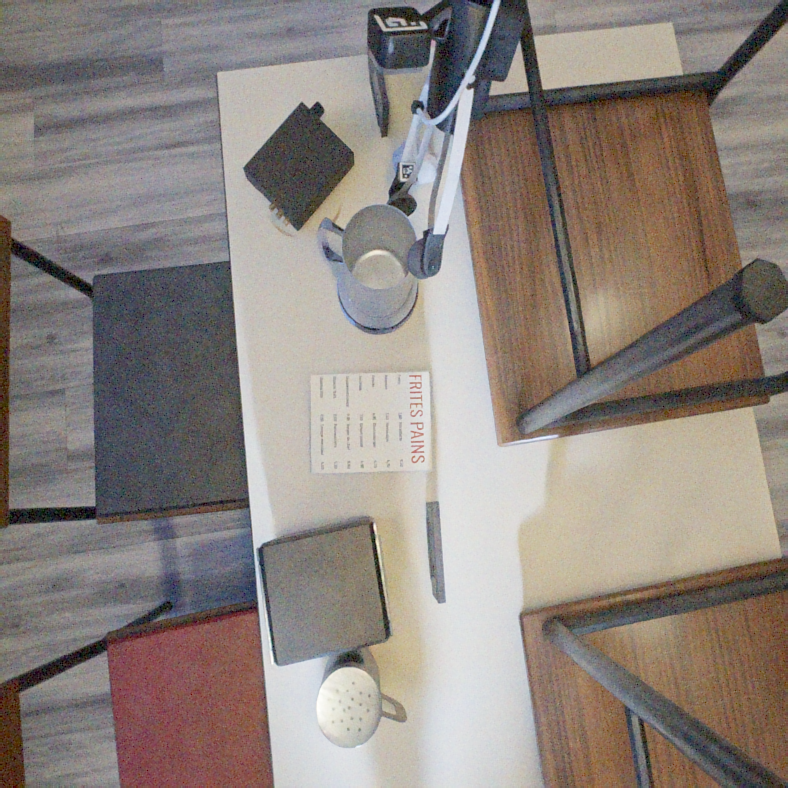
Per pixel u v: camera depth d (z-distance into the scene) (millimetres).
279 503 683
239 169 742
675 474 704
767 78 1633
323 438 659
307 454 692
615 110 728
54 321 1461
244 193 737
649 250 702
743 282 238
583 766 614
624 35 790
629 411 653
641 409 654
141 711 898
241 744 896
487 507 691
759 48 664
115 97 1555
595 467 702
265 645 660
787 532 1446
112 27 1586
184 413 967
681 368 682
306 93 760
